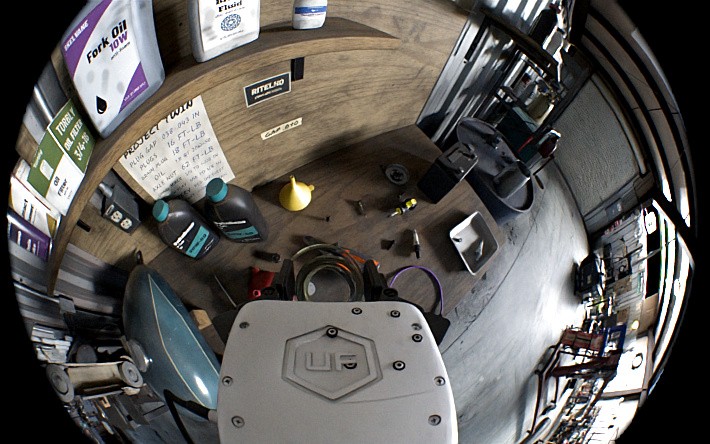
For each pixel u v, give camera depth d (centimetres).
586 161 196.8
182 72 10.4
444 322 11.5
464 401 103.3
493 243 58.9
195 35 7.0
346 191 58.2
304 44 13.4
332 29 16.1
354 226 54.7
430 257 54.7
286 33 14.5
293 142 47.9
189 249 36.3
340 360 6.8
